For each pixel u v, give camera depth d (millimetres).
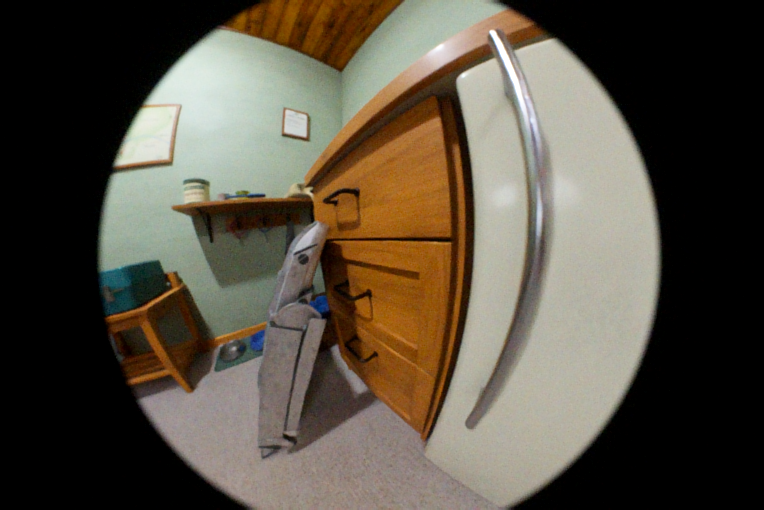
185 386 287
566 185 54
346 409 421
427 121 137
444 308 175
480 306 117
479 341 120
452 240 172
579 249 55
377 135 199
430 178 156
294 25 406
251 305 848
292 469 190
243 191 666
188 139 413
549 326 72
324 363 657
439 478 174
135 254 294
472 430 126
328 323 860
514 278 92
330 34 565
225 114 522
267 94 661
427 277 188
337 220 345
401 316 252
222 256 700
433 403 239
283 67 648
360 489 163
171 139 330
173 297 420
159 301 294
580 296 55
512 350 66
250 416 319
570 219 57
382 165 206
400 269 234
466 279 186
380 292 284
